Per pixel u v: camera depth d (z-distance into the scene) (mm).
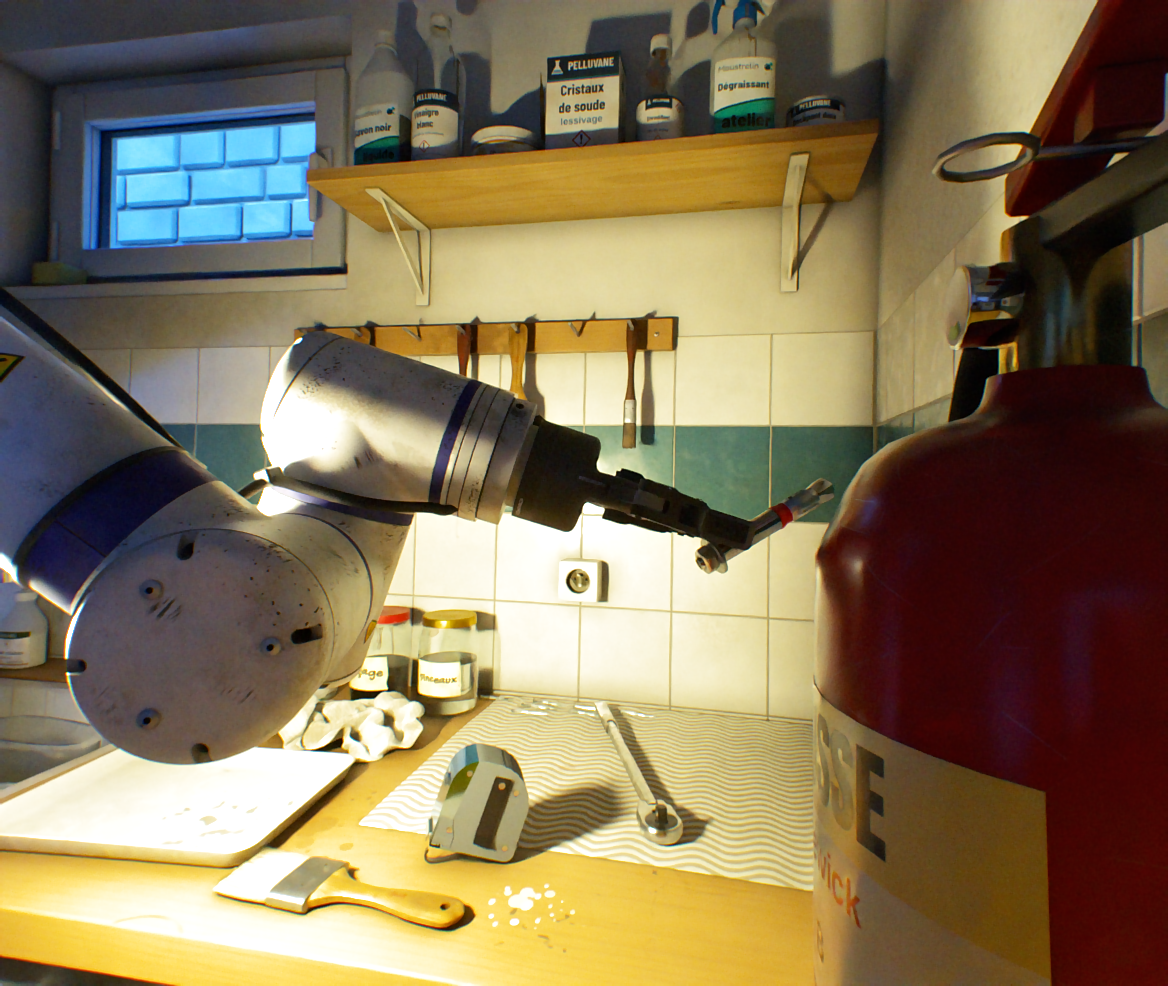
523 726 970
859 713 192
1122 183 163
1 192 1404
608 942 532
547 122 986
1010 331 209
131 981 575
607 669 1079
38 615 1254
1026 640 156
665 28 1094
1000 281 207
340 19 1234
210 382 1256
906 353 822
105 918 558
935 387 697
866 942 188
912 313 798
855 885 192
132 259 1398
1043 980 153
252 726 281
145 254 1392
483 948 523
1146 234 342
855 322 1016
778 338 1038
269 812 717
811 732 973
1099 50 180
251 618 282
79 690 272
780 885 608
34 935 567
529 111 1140
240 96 1355
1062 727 152
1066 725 152
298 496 427
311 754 822
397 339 1158
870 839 187
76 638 272
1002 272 209
